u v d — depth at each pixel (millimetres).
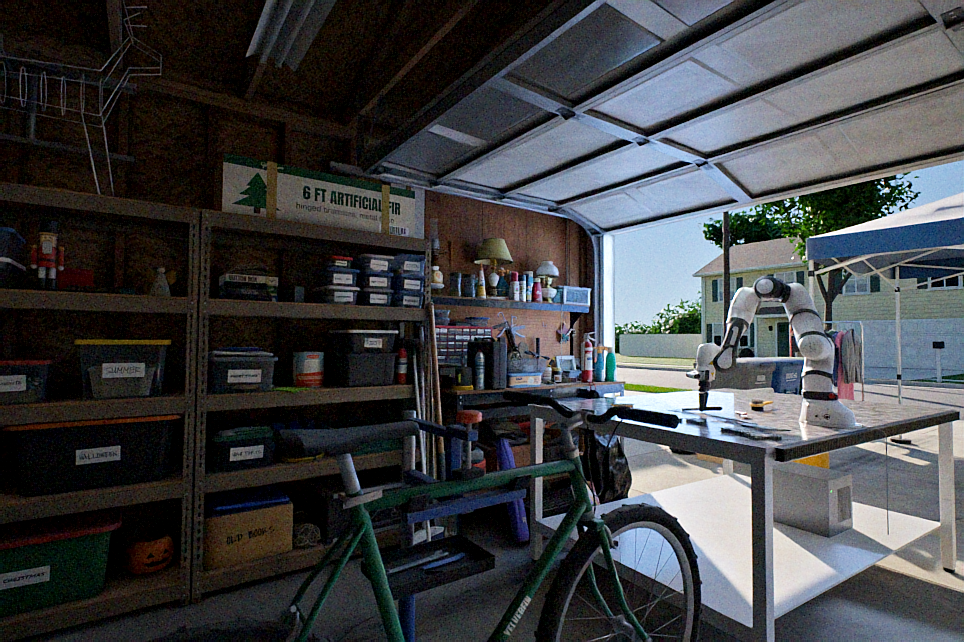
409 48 2461
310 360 2726
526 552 2823
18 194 1950
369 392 2758
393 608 935
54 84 2456
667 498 3068
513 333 3829
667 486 4126
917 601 2317
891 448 5671
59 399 2121
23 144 2240
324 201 2687
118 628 2058
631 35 3081
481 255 3584
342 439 854
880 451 5510
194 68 2763
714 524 2637
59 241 2453
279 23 2039
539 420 2714
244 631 787
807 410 2151
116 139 2593
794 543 2395
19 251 2366
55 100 2457
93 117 2541
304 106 3150
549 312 4104
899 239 4152
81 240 2501
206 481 2296
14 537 1988
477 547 1258
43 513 1970
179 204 2748
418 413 2833
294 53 2291
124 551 2499
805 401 2178
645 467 4742
